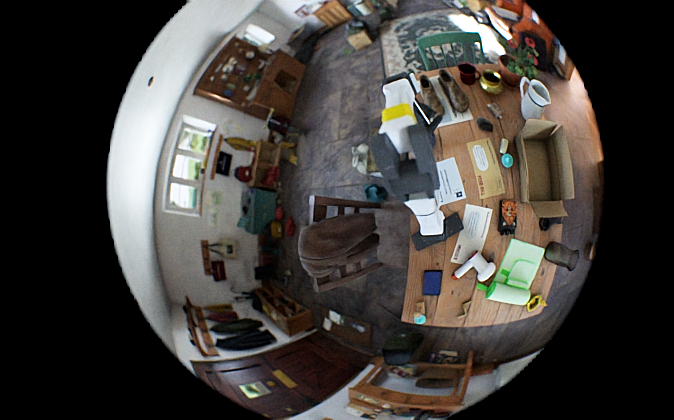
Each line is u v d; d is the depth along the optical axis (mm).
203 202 1709
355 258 654
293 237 2160
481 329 684
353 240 648
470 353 581
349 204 793
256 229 2105
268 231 2192
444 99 579
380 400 310
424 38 537
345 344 1390
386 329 1201
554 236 227
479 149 488
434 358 793
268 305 1643
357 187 1687
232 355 582
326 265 560
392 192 287
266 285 2399
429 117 450
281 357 936
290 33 2983
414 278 553
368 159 1173
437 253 527
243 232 2271
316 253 538
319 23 2875
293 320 1486
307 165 2205
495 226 417
